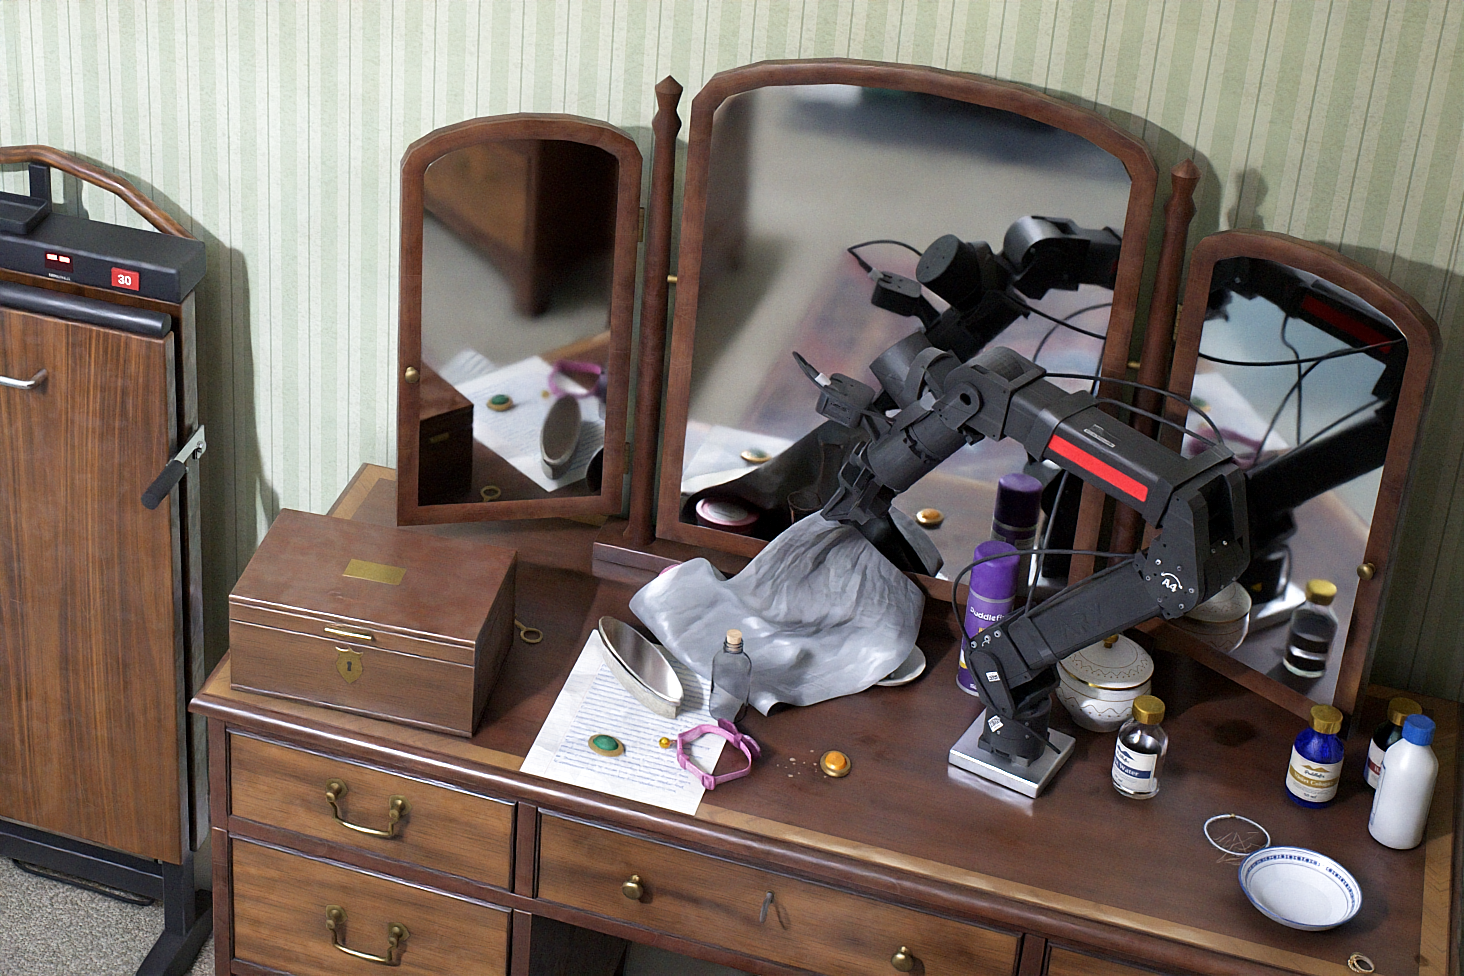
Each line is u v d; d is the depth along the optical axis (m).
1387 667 2.813
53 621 3.225
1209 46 2.595
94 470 3.096
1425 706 2.746
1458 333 2.627
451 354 2.835
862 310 2.739
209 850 3.557
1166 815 2.594
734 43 2.782
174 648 3.172
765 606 2.745
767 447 2.842
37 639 3.248
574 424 2.893
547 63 2.875
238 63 3.023
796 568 2.747
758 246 2.755
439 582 2.729
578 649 2.827
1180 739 2.697
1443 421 2.672
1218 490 2.427
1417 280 2.619
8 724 3.331
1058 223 2.624
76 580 3.182
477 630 2.657
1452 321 2.624
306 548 2.783
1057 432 2.461
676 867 2.628
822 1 2.725
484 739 2.694
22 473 3.140
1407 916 2.470
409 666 2.677
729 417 2.845
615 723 2.715
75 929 3.534
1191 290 2.578
